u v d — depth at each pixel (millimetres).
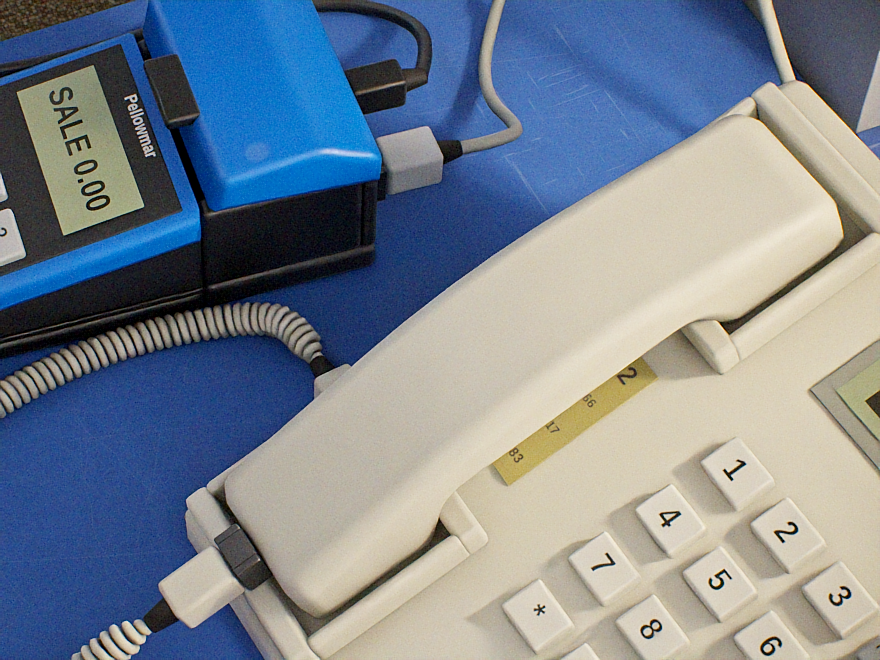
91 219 670
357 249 709
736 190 594
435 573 599
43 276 663
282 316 688
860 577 571
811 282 596
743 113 625
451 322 591
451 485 584
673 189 596
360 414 593
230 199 662
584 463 606
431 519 593
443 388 585
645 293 580
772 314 596
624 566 586
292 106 669
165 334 693
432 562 595
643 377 611
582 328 579
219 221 673
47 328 687
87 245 666
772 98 624
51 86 701
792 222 587
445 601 601
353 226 696
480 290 592
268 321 689
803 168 601
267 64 680
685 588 583
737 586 575
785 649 564
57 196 676
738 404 601
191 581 597
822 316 604
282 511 595
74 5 1994
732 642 573
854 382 592
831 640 566
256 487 601
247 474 603
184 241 670
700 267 583
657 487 597
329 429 596
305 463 596
